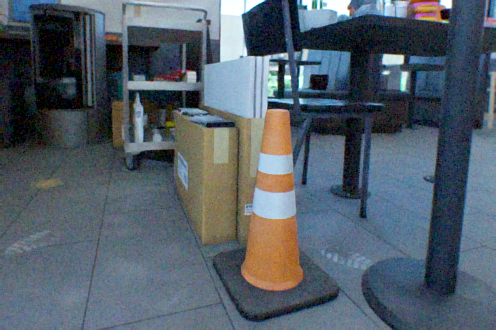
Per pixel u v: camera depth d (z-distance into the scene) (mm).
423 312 685
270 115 776
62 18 2284
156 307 727
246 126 955
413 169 1986
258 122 967
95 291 777
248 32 1420
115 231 1088
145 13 3590
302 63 3051
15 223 1131
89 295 762
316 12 1377
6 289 777
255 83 976
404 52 1848
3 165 1875
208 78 1453
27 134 2791
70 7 2310
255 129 966
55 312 704
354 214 1274
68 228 1102
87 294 766
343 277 855
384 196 1489
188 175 1211
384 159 2239
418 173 1897
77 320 682
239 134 1004
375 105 1208
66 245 989
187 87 1812
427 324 655
